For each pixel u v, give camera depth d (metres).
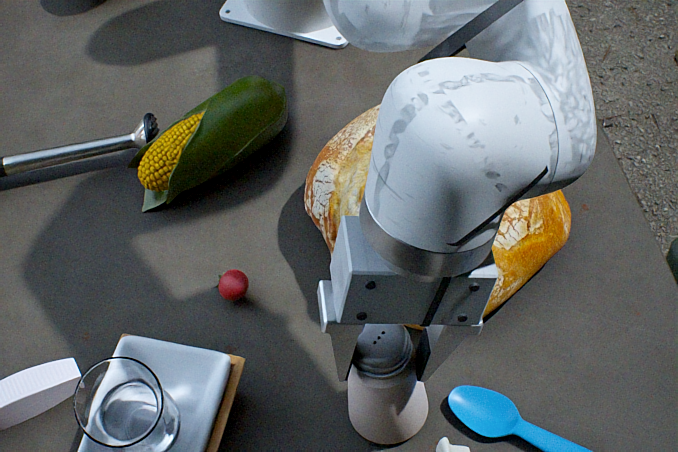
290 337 0.850
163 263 0.901
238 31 1.040
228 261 0.895
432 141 0.549
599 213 0.884
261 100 0.918
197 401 0.801
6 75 1.043
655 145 2.095
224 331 0.859
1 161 0.943
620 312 0.832
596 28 2.281
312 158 0.945
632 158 2.083
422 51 1.002
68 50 1.052
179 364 0.803
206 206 0.928
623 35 2.263
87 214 0.937
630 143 2.104
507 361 0.820
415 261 0.604
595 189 0.898
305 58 1.011
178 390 0.809
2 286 0.904
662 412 0.781
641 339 0.817
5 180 0.968
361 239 0.645
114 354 0.801
